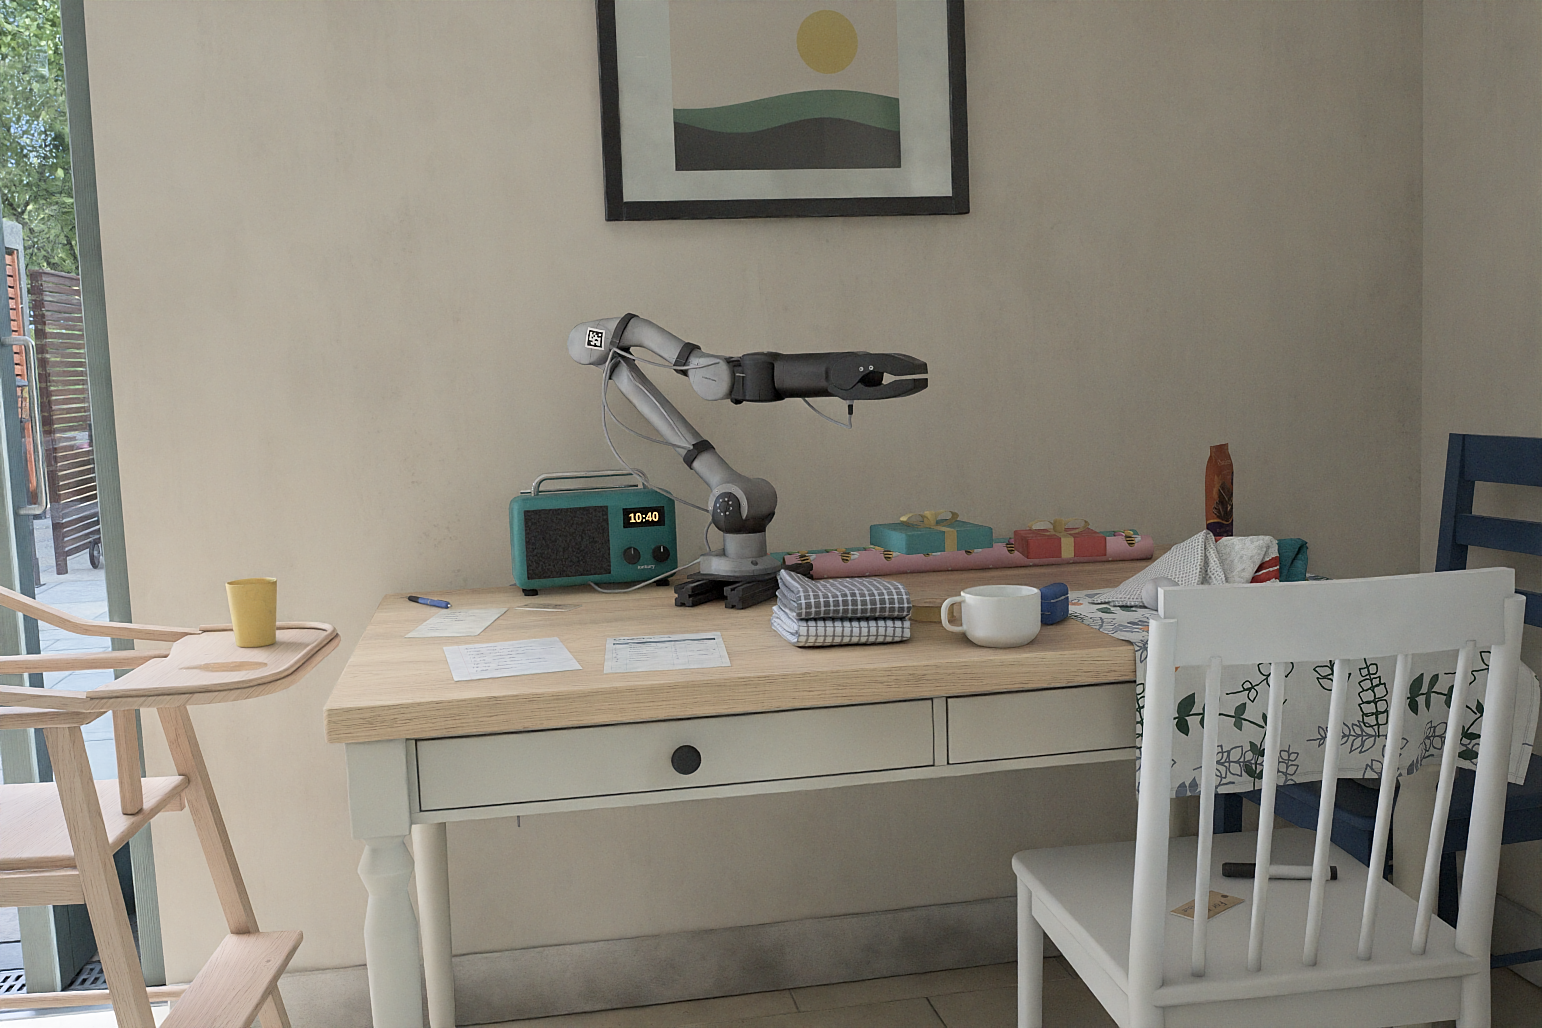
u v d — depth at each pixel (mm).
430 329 2300
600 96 2289
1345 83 2549
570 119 2307
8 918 2965
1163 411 2546
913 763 1684
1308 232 2564
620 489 2286
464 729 1546
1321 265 2575
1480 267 2455
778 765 1654
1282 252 2558
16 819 1800
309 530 2296
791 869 2503
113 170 2188
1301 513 2616
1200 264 2532
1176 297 2529
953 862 2558
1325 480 2619
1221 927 1598
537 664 1699
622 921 2456
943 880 2558
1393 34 2557
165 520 2254
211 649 1872
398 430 2306
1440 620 1396
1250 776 1716
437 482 2326
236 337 2246
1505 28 2352
